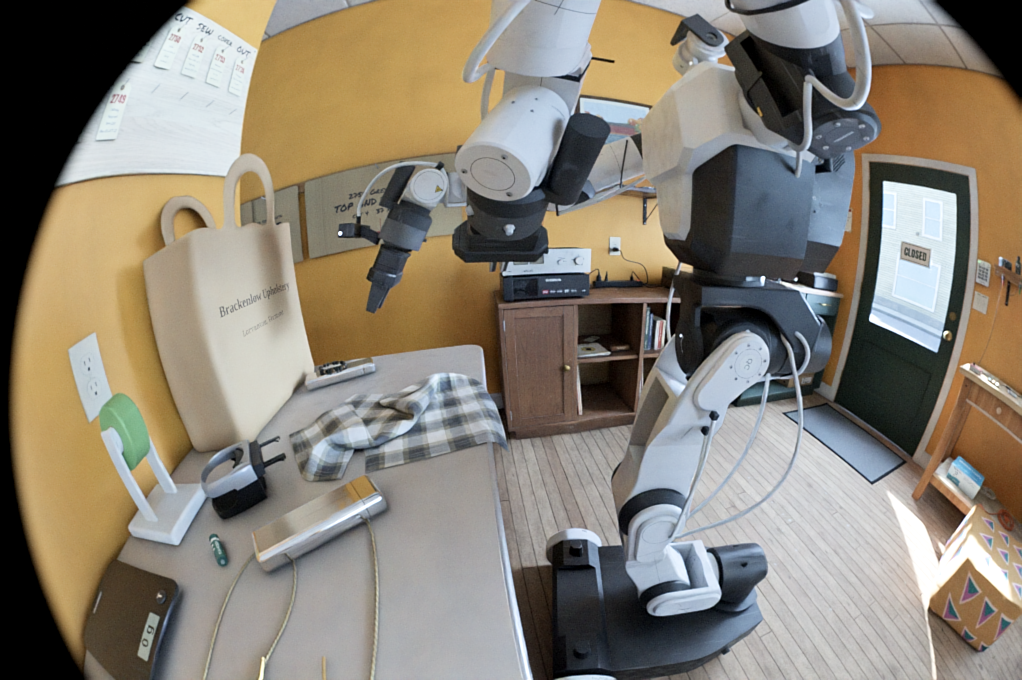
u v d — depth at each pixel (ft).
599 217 6.180
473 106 4.579
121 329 0.649
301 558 0.826
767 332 1.557
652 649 2.487
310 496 1.085
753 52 0.601
